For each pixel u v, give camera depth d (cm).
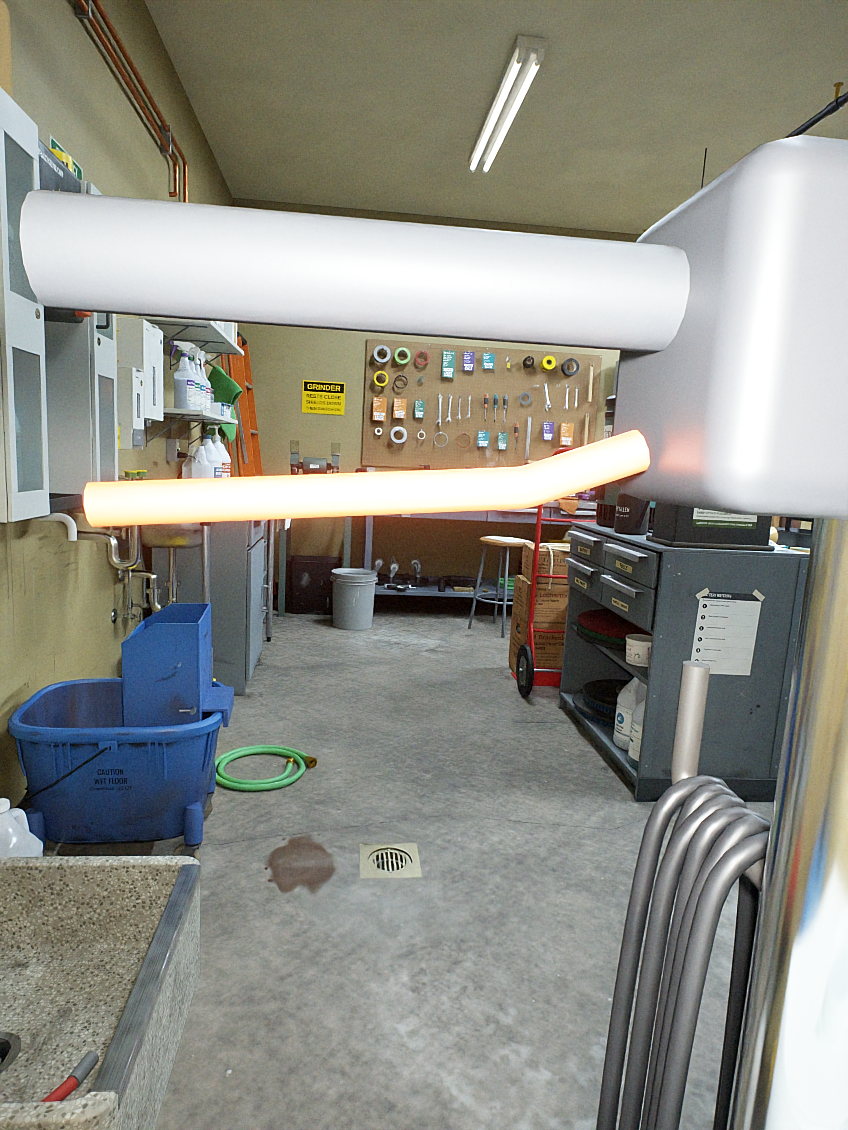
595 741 286.7
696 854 27.1
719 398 16.1
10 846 155.3
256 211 16.8
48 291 16.6
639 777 237.2
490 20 283.1
